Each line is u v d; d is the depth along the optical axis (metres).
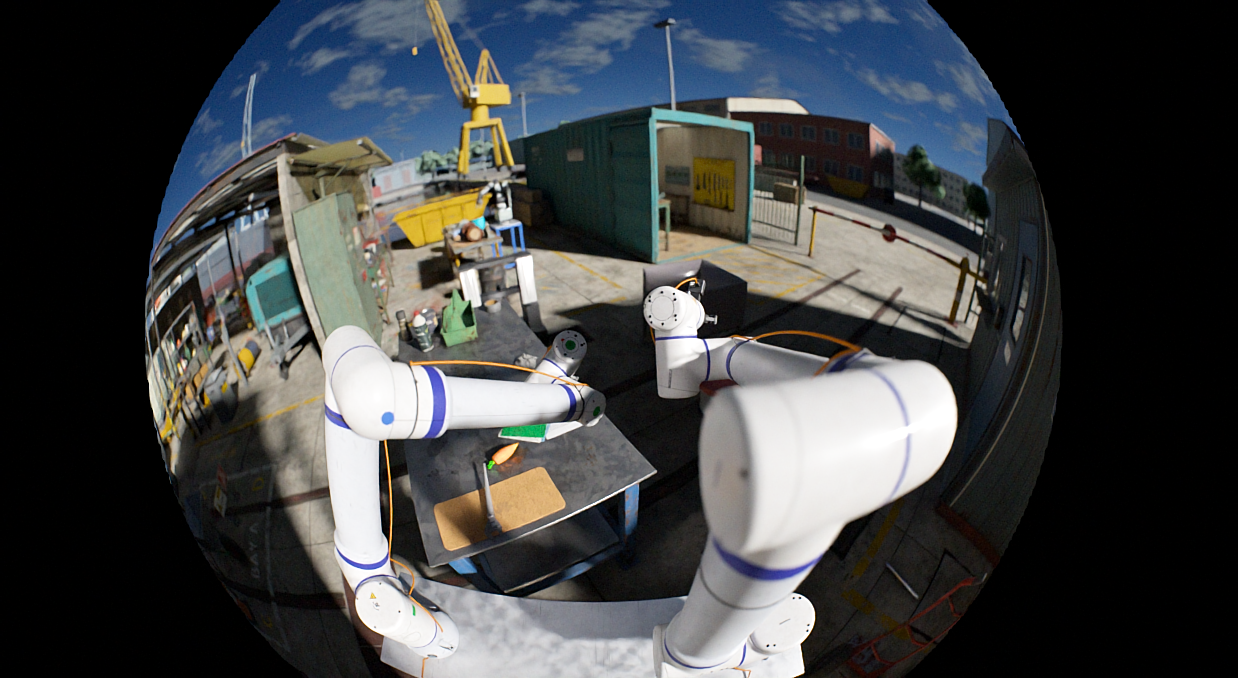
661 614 0.681
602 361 3.139
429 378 0.507
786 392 0.216
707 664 0.337
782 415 0.196
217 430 1.807
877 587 0.934
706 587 0.281
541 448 1.172
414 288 5.205
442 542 0.808
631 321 3.766
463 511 0.917
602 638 0.624
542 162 8.102
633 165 4.935
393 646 0.480
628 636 0.626
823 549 0.203
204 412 1.805
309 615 0.730
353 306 2.791
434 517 0.886
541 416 0.738
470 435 1.226
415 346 1.836
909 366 0.220
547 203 8.139
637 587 1.354
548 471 1.080
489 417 0.613
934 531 1.019
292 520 1.355
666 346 0.770
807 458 0.175
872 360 0.288
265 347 3.713
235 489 1.281
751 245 6.258
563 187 7.425
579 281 4.872
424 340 1.739
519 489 1.007
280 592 0.729
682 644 0.364
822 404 0.198
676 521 1.698
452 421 0.545
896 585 0.866
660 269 3.137
